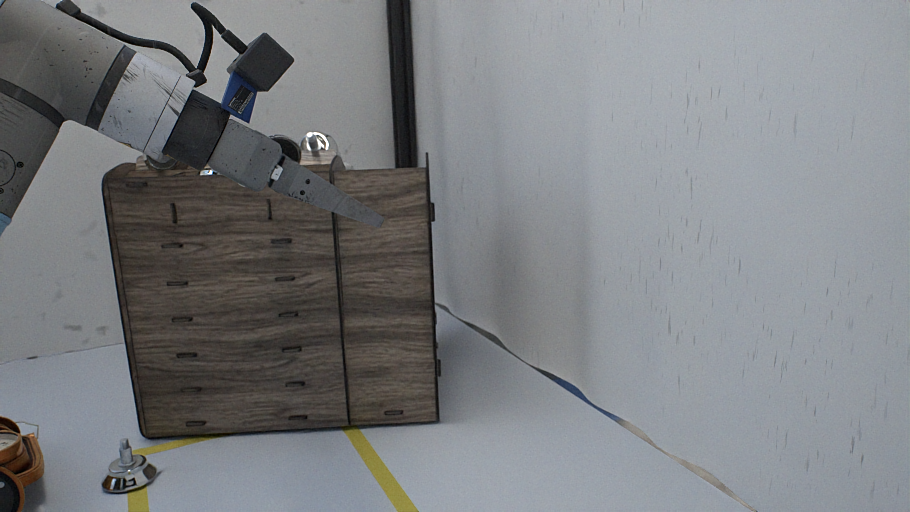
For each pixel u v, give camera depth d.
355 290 0.744
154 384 0.758
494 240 1.013
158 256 0.724
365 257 0.736
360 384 0.771
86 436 0.793
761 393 0.598
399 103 1.162
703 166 0.632
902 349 0.493
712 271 0.642
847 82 0.496
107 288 1.055
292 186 0.508
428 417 0.785
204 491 0.677
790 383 0.570
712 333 0.652
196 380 0.759
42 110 0.448
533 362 0.940
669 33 0.641
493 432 0.769
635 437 0.750
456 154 1.067
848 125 0.499
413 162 1.196
